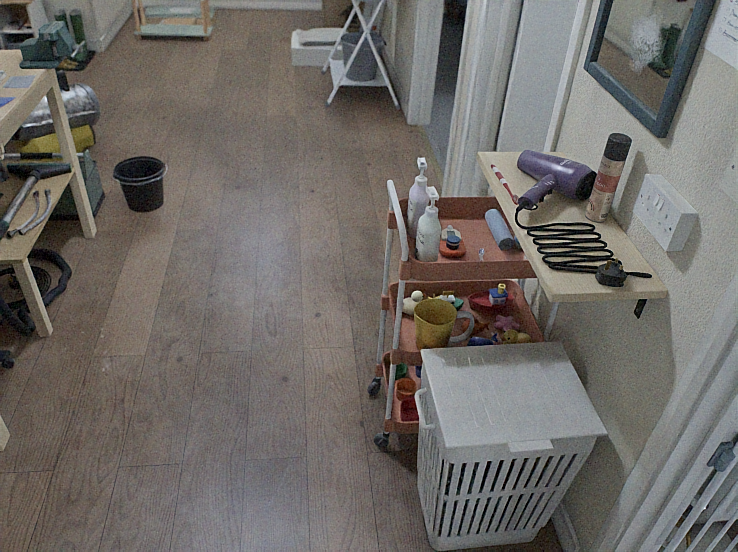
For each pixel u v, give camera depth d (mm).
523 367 1533
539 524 1655
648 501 1323
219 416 2026
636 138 1315
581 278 1227
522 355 1563
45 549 1639
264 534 1710
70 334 2287
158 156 3417
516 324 1835
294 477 1860
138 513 1738
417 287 1912
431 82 3761
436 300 1735
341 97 4215
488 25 2323
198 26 5112
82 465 1851
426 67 3687
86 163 2802
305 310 2463
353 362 2251
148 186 2872
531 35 2322
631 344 1359
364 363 2250
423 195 1590
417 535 1732
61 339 2264
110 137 3572
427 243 1488
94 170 2910
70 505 1745
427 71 3703
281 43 5064
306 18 5669
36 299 2161
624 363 1391
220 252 2740
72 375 2130
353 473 1882
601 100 1461
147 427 1975
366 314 2463
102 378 2127
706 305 1101
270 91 4237
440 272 1505
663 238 1169
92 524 1704
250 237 2843
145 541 1674
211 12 5561
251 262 2694
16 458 1856
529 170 1520
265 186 3216
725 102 1034
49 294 2408
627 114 1348
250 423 2010
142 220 2909
